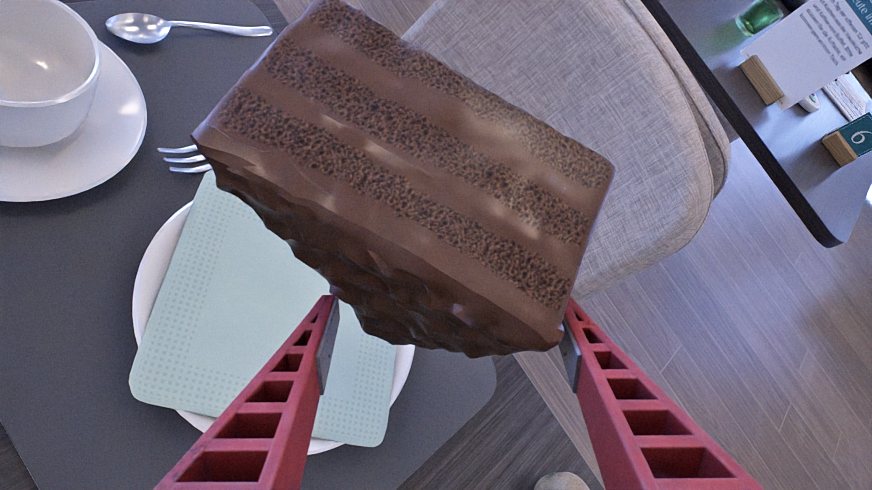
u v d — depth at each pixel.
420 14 1.922
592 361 0.138
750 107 1.061
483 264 0.146
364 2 1.793
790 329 2.334
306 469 0.357
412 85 0.161
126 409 0.320
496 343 0.154
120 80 0.388
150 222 0.372
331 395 0.365
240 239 0.378
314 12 0.161
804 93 1.077
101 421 0.311
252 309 0.362
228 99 0.144
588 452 1.479
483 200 0.153
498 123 0.164
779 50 1.086
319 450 0.347
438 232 0.145
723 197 2.531
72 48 0.351
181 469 0.106
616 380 0.133
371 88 0.157
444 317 0.152
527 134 0.165
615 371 0.134
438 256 0.143
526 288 0.147
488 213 0.151
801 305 2.480
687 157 0.644
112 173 0.355
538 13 0.697
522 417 0.469
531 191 0.158
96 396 0.315
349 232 0.140
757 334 2.179
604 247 0.704
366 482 0.373
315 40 0.158
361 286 0.163
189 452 0.110
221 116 0.141
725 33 1.171
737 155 2.814
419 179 0.150
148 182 0.383
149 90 0.414
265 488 0.102
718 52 1.099
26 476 0.287
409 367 0.405
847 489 2.046
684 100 0.669
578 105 0.708
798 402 2.124
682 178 0.644
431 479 0.403
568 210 0.159
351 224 0.140
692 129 0.658
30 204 0.339
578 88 0.703
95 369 0.320
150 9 0.445
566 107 0.717
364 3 1.790
